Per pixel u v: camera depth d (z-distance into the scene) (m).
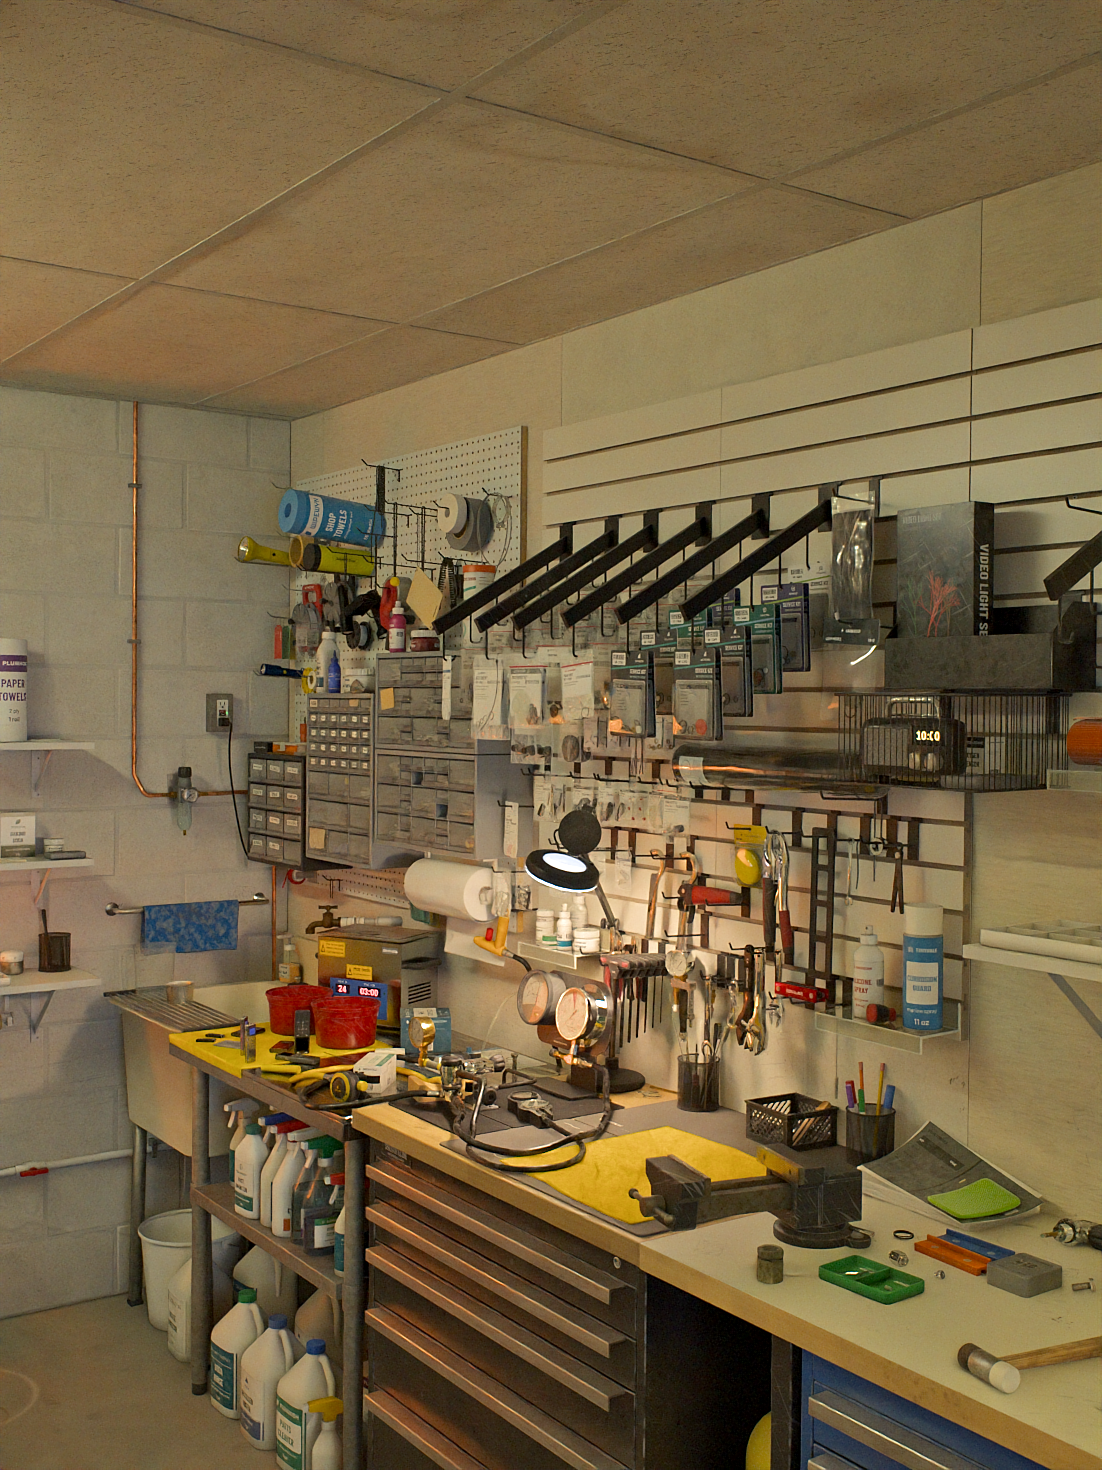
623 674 2.876
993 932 2.331
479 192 2.617
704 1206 2.304
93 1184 4.485
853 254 2.864
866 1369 1.987
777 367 3.030
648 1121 3.039
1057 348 2.478
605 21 1.955
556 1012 3.286
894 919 2.764
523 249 2.945
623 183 2.565
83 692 4.437
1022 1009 2.562
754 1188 2.344
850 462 2.846
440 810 3.752
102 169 2.521
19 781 4.338
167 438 4.563
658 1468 2.426
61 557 4.392
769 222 2.765
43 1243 4.406
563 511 3.583
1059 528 2.477
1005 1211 2.440
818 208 2.684
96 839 4.467
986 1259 2.260
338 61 2.083
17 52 2.066
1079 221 2.466
